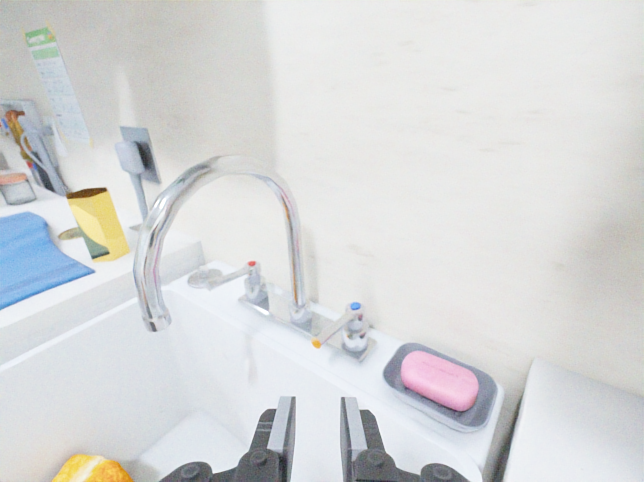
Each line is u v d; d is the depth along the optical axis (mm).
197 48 498
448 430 360
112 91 701
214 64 491
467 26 289
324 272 529
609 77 250
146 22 545
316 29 374
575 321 333
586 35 248
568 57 259
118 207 932
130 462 644
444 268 398
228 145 545
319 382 436
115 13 585
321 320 508
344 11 347
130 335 591
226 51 466
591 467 267
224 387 631
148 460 655
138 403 631
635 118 250
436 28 304
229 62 471
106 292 596
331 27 362
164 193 284
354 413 127
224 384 626
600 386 334
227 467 639
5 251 684
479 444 346
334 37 365
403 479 99
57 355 505
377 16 330
